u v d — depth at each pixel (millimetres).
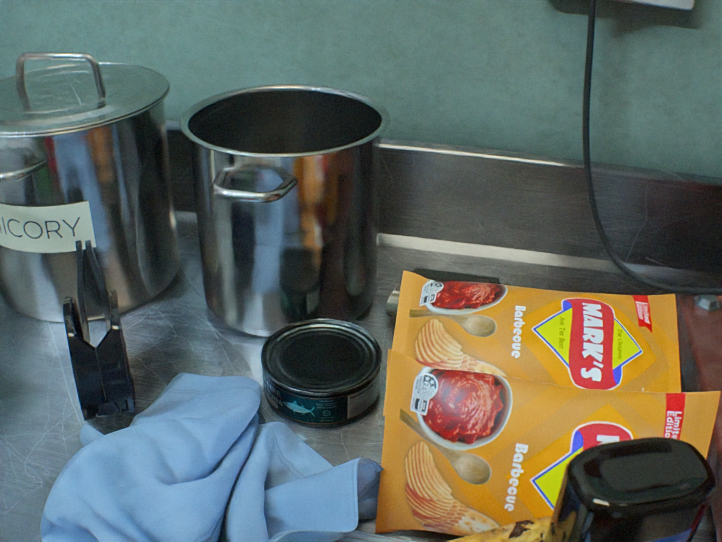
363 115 621
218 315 610
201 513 380
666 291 610
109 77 613
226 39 693
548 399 398
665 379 443
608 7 611
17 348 572
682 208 659
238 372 559
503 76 661
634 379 431
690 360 542
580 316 453
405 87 684
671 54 619
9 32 730
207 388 532
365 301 622
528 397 400
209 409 495
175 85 726
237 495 404
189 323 611
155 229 617
